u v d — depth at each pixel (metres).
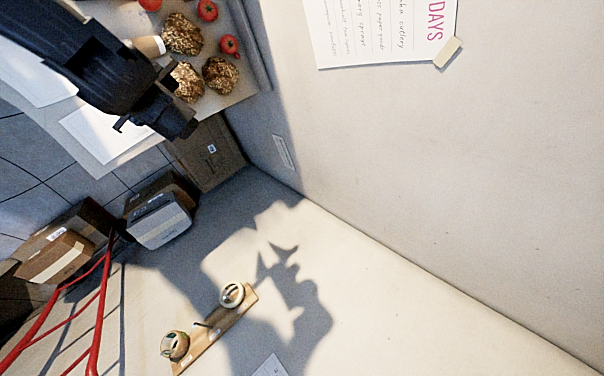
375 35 0.299
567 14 0.141
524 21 0.164
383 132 0.419
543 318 0.354
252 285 0.752
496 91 0.226
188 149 1.136
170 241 1.086
